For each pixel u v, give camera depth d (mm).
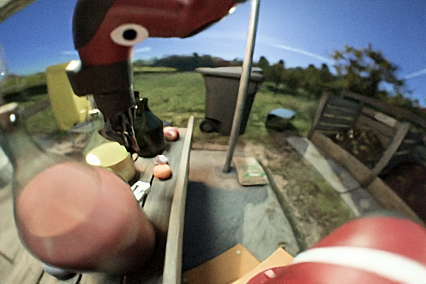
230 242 691
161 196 420
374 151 1466
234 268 510
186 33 174
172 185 474
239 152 1724
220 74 1573
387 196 727
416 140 819
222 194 1090
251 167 1291
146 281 159
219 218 869
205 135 2090
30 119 2019
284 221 833
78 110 1652
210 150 1732
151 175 508
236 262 548
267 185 1207
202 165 1435
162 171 479
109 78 163
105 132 213
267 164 1515
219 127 2146
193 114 2946
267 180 1189
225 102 1812
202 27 161
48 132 1627
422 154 718
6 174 538
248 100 1807
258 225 814
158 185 465
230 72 1552
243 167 1322
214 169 1391
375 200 852
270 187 1182
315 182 1227
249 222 840
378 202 810
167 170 493
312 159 1650
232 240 705
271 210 933
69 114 1617
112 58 144
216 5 118
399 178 854
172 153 663
